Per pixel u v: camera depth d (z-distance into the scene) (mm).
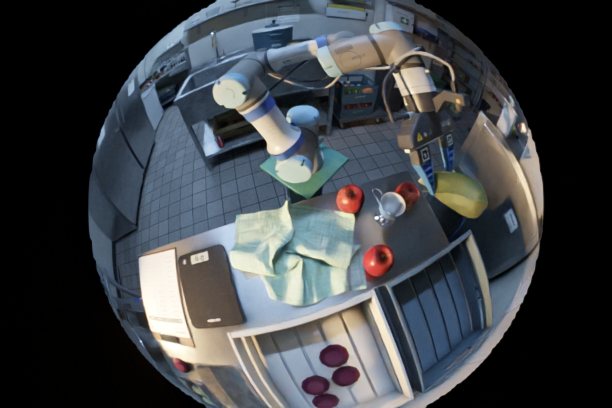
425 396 178
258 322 409
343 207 514
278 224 532
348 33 259
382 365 342
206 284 429
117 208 998
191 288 418
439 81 1856
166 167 1816
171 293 412
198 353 334
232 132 1670
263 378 284
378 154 1886
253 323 407
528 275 219
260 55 312
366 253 459
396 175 627
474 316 349
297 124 494
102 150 564
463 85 2670
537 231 246
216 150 1630
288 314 424
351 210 512
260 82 313
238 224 532
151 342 335
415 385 230
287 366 352
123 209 1115
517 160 410
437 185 283
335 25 1331
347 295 450
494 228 670
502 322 219
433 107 218
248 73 280
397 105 2201
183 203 1586
